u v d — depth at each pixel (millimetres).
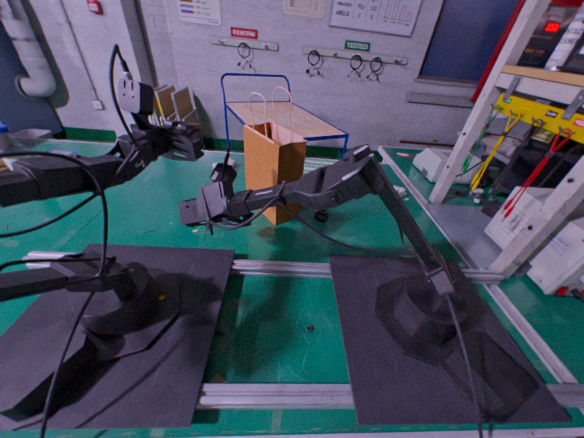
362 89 2904
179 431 389
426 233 868
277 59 2690
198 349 456
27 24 2311
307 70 2695
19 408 334
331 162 1280
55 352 383
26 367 363
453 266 695
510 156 1134
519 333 584
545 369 521
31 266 602
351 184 338
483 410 411
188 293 548
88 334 451
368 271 650
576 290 656
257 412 418
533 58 2690
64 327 414
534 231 624
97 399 383
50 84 2580
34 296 547
